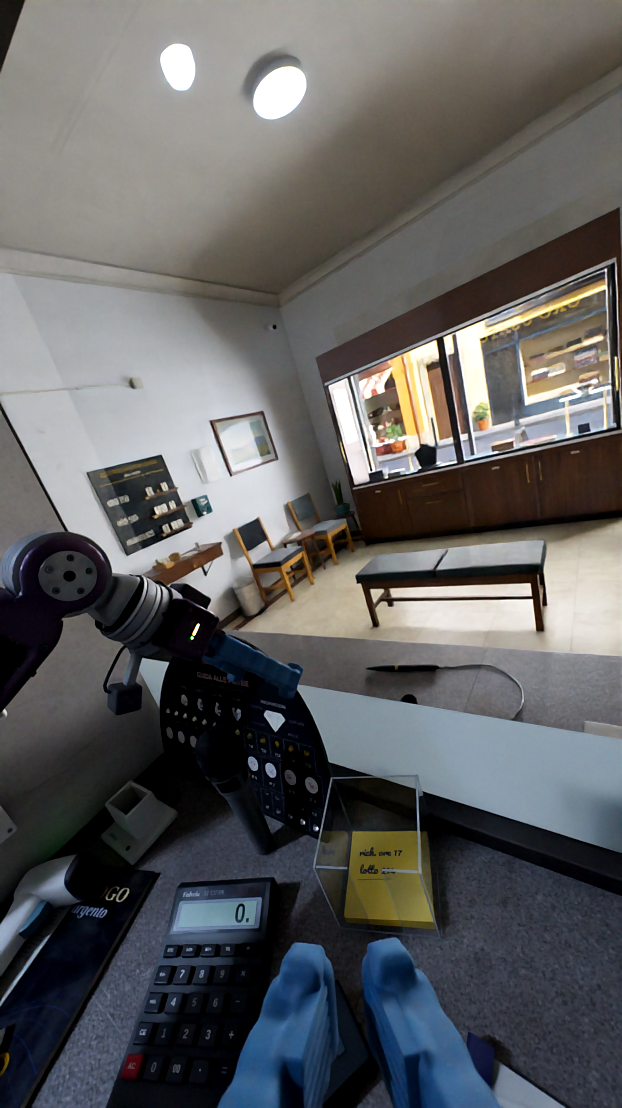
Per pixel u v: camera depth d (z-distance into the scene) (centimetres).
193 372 375.0
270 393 461.6
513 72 243.8
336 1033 14.1
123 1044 34.8
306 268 422.4
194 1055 31.8
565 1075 26.3
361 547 503.3
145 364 335.5
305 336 478.6
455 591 311.6
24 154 194.4
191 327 375.3
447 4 188.4
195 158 230.5
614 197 299.1
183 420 363.8
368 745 48.1
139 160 219.4
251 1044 12.2
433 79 229.4
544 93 271.6
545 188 316.5
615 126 284.4
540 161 311.6
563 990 29.8
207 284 381.6
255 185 269.5
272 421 462.4
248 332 436.6
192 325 376.3
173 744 65.1
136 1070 31.7
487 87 249.2
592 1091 25.4
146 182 236.4
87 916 46.0
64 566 28.5
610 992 29.0
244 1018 32.9
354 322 440.7
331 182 292.6
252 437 433.3
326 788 45.3
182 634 34.2
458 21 198.8
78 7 145.2
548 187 315.4
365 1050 28.4
